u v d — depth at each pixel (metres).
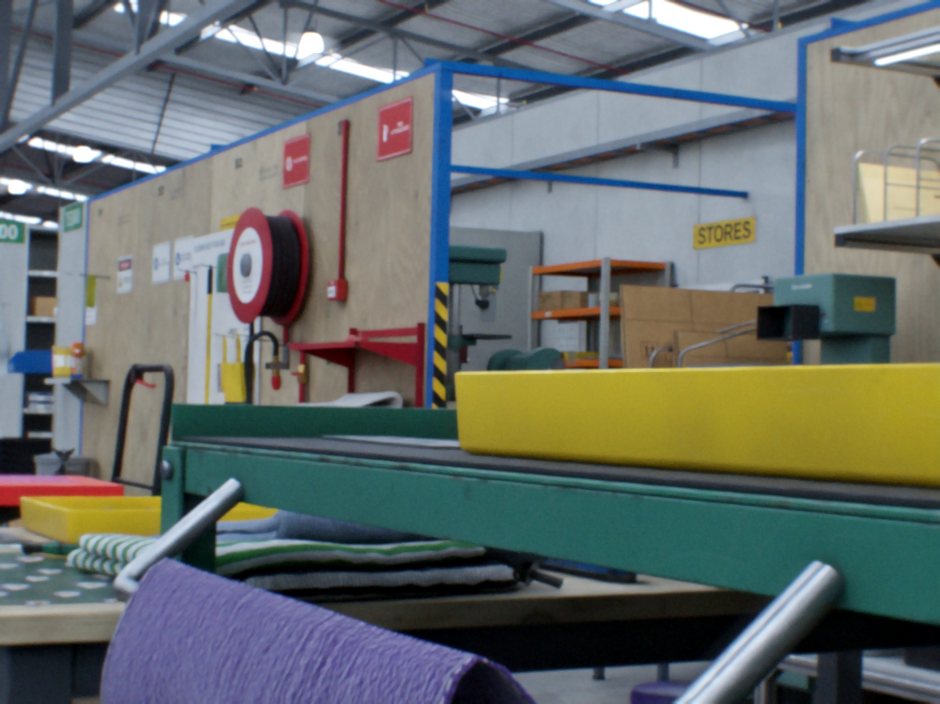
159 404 8.675
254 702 0.544
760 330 4.674
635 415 0.545
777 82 9.277
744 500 0.440
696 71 9.978
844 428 0.453
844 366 0.453
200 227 8.191
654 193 10.332
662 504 0.473
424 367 5.908
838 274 4.544
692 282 9.936
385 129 6.277
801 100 5.356
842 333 4.558
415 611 0.969
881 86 5.019
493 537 0.561
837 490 0.414
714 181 9.776
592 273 10.879
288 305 6.902
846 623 1.126
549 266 10.486
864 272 5.059
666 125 10.242
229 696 0.563
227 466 0.799
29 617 0.871
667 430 0.529
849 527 0.402
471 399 0.647
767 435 0.483
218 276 7.646
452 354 6.482
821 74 5.273
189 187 8.373
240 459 0.783
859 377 0.447
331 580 0.951
